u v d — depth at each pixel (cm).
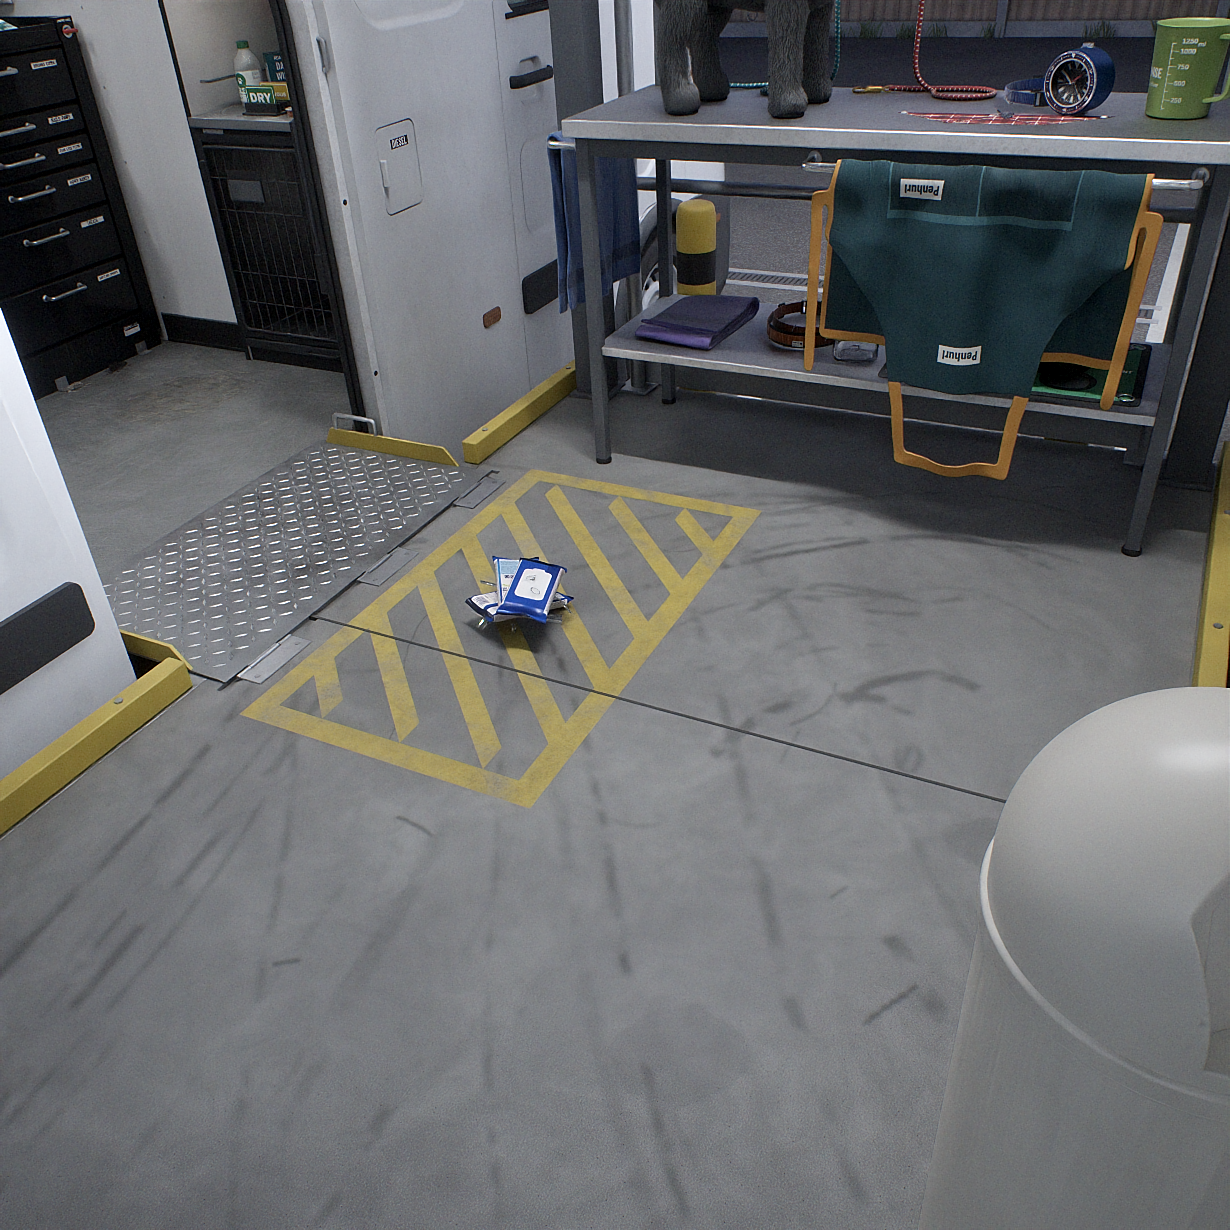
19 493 182.9
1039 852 76.8
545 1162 126.6
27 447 182.4
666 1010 142.7
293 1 235.3
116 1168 128.9
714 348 255.5
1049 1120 81.9
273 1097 135.4
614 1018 142.1
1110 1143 78.2
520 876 163.3
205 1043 142.3
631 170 272.9
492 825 172.4
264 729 195.5
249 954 154.0
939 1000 141.7
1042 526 239.3
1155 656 199.0
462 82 283.3
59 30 315.4
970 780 175.0
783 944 150.4
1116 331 200.4
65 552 193.3
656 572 232.2
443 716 195.8
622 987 146.0
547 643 212.8
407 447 282.4
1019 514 244.1
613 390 312.7
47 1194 126.7
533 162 322.3
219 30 314.8
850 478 262.8
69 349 340.2
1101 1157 79.5
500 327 324.0
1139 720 77.2
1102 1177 80.4
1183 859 69.1
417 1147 129.0
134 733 196.4
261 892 163.4
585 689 199.9
